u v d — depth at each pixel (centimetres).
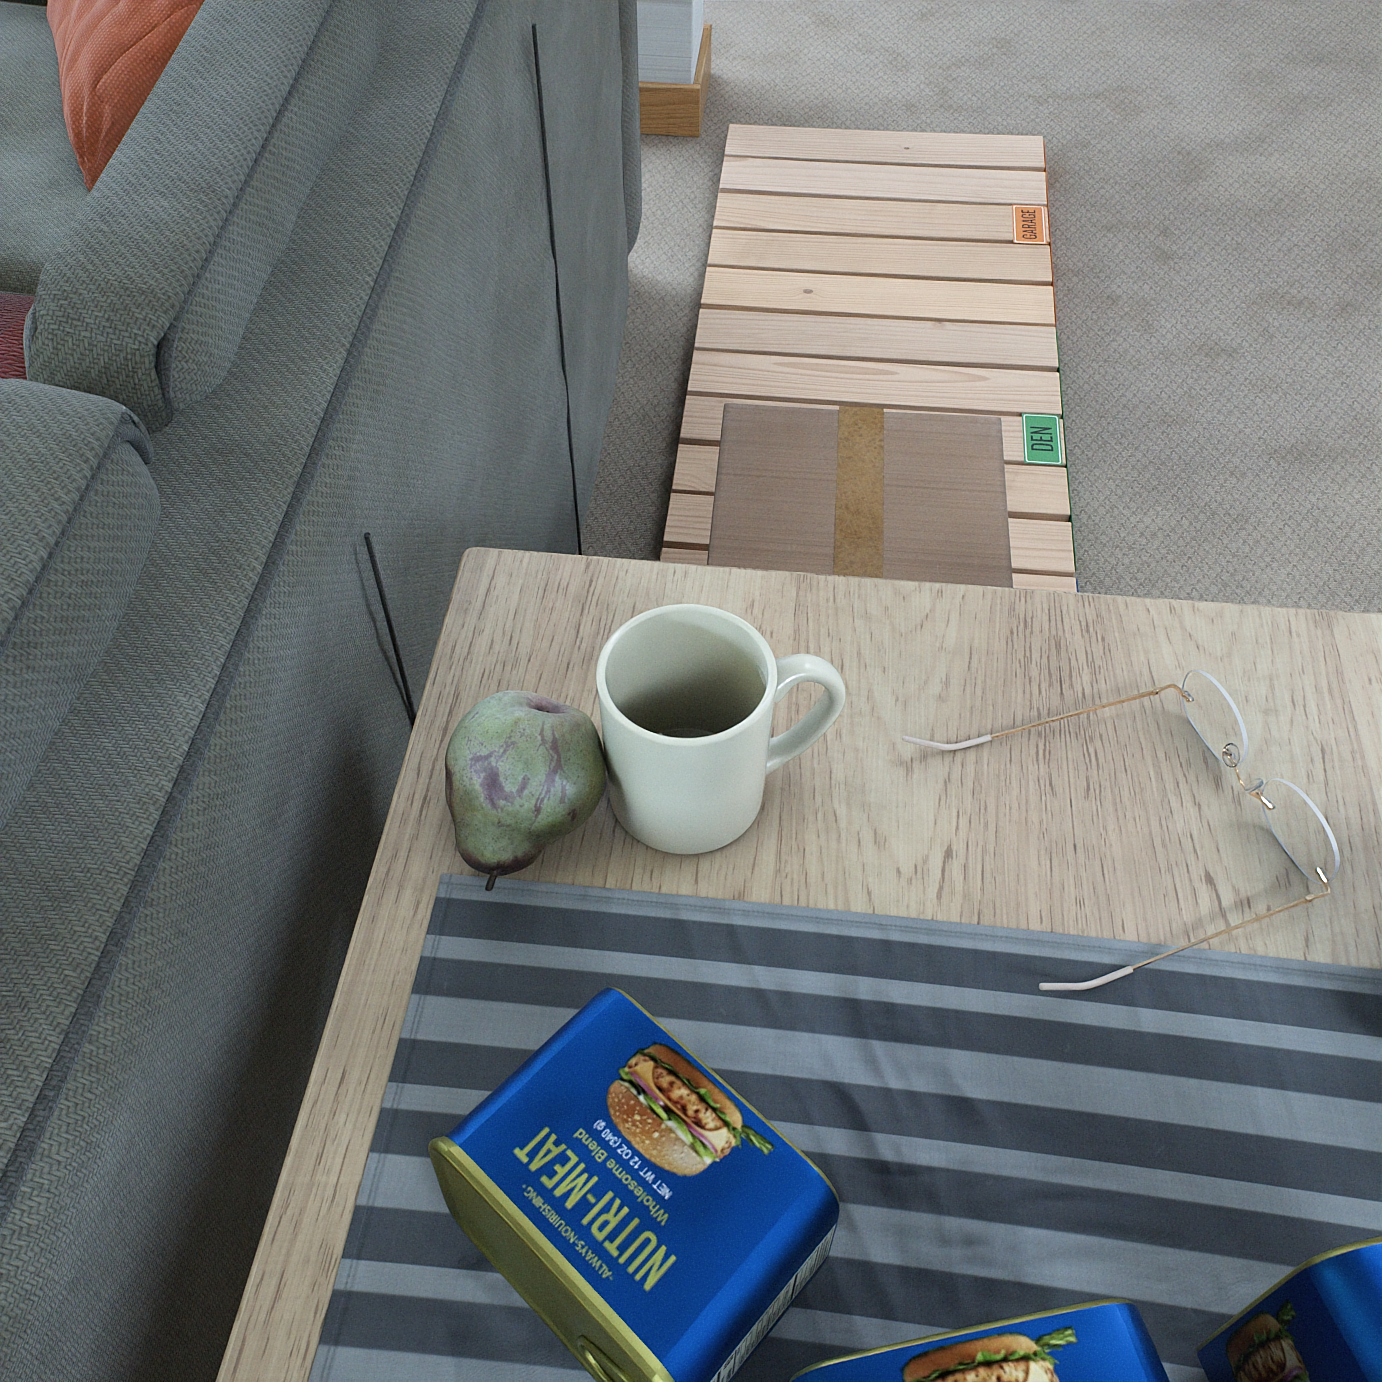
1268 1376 46.5
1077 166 235.7
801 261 214.3
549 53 123.4
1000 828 66.5
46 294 73.8
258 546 71.7
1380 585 177.4
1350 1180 56.6
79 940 57.7
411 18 104.0
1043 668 72.7
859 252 215.6
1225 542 182.2
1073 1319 45.2
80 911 58.3
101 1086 56.4
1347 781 68.3
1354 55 253.9
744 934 62.9
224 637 68.0
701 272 219.0
